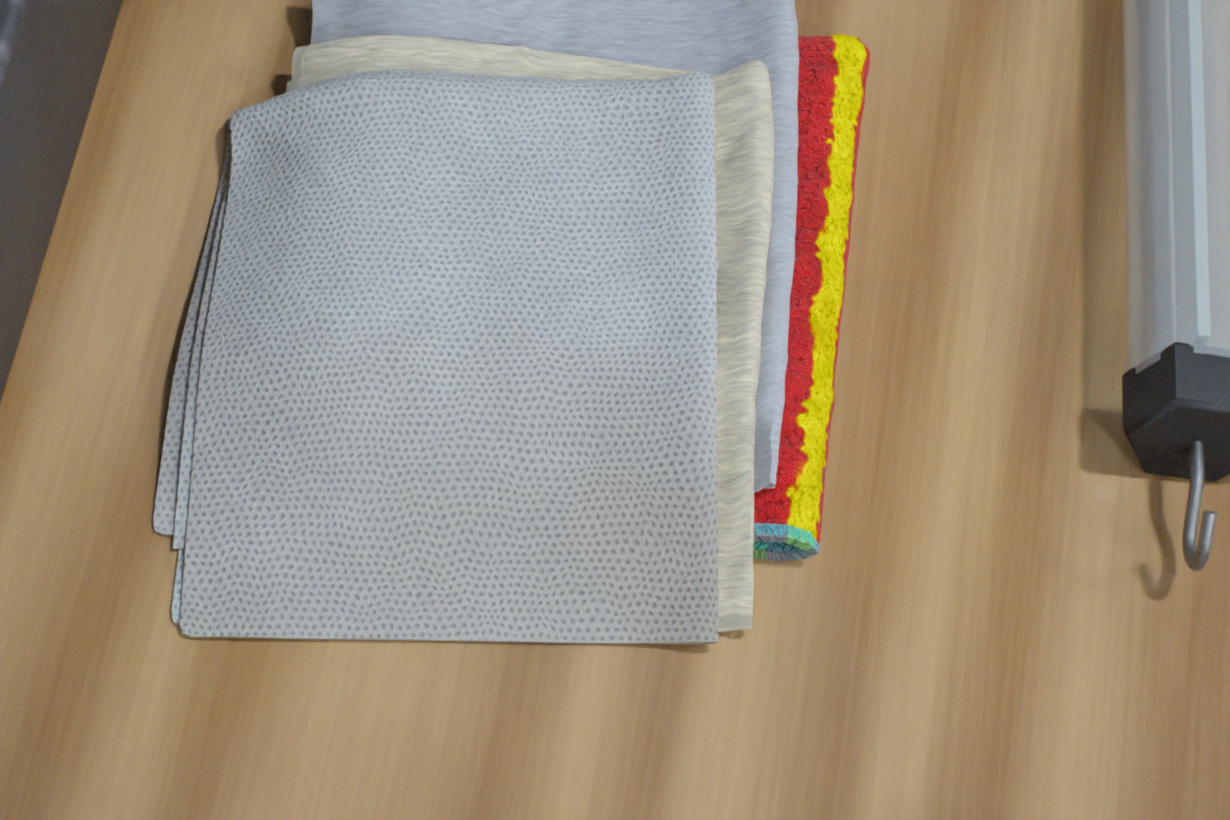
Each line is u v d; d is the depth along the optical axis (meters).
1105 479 0.957
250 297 0.956
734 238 0.964
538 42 1.013
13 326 0.953
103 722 0.899
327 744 0.898
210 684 0.907
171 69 1.027
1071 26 1.053
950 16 1.053
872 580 0.935
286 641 0.916
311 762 0.895
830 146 0.991
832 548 0.940
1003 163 1.021
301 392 0.934
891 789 0.898
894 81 1.037
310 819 0.886
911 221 1.007
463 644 0.918
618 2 1.022
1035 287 0.995
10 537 0.930
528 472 0.926
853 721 0.909
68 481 0.942
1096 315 0.990
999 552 0.942
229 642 0.915
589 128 0.984
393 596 0.919
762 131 0.980
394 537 0.923
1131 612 0.933
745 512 0.922
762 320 0.953
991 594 0.934
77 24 0.978
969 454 0.960
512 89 0.989
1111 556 0.943
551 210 0.967
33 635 0.913
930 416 0.967
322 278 0.951
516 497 0.925
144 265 0.985
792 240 0.969
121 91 1.021
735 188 0.973
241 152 0.997
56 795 0.886
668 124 0.980
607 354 0.939
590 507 0.924
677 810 0.892
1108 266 1.001
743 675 0.916
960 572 0.938
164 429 0.953
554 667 0.915
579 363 0.937
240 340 0.948
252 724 0.901
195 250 0.989
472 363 0.936
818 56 1.008
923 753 0.905
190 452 0.939
